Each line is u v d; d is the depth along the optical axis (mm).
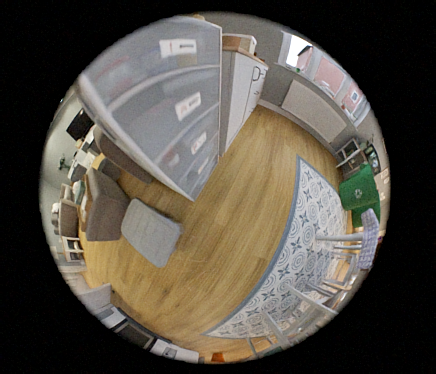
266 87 905
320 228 586
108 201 392
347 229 472
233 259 575
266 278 495
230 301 431
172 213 689
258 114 1128
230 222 667
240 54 127
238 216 679
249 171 797
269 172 795
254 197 723
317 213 644
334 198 680
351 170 540
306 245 553
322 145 1016
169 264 554
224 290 480
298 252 542
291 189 740
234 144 897
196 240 626
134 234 404
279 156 859
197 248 606
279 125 1060
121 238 590
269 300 390
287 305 302
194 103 206
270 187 749
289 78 524
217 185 759
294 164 832
